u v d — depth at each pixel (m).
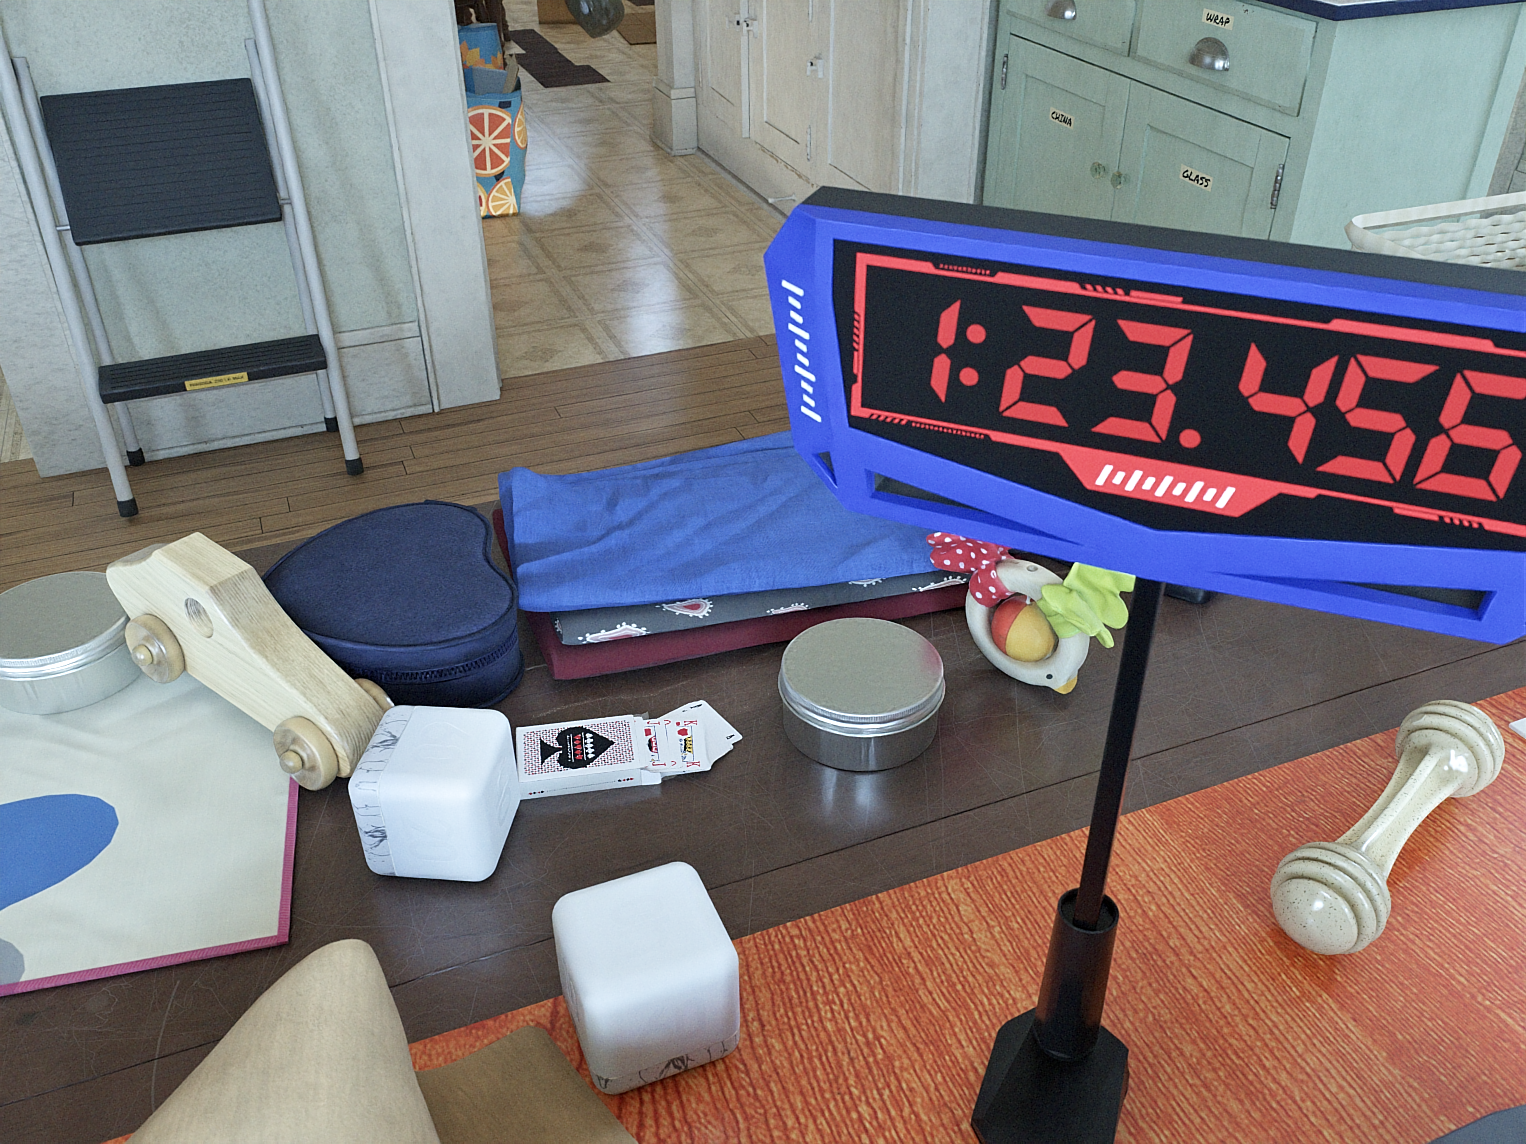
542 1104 0.492
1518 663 0.728
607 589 0.733
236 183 2.224
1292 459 0.334
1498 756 0.616
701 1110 0.499
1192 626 0.758
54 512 2.348
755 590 0.744
